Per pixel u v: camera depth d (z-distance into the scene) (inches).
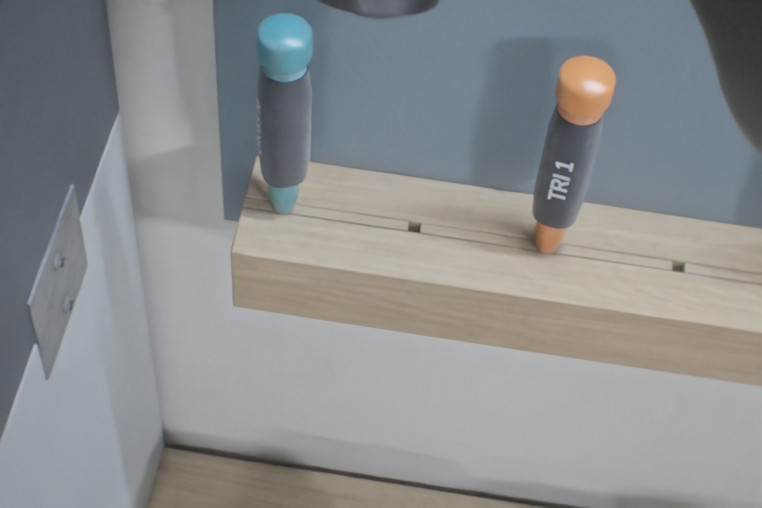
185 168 21.04
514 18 16.82
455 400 24.99
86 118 18.20
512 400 24.72
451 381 24.53
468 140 18.62
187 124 20.26
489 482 27.13
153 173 21.25
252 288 18.90
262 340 24.39
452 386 24.65
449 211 18.97
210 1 18.29
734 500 26.33
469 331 18.94
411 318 18.90
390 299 18.63
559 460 26.10
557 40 16.99
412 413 25.55
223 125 19.10
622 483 26.43
